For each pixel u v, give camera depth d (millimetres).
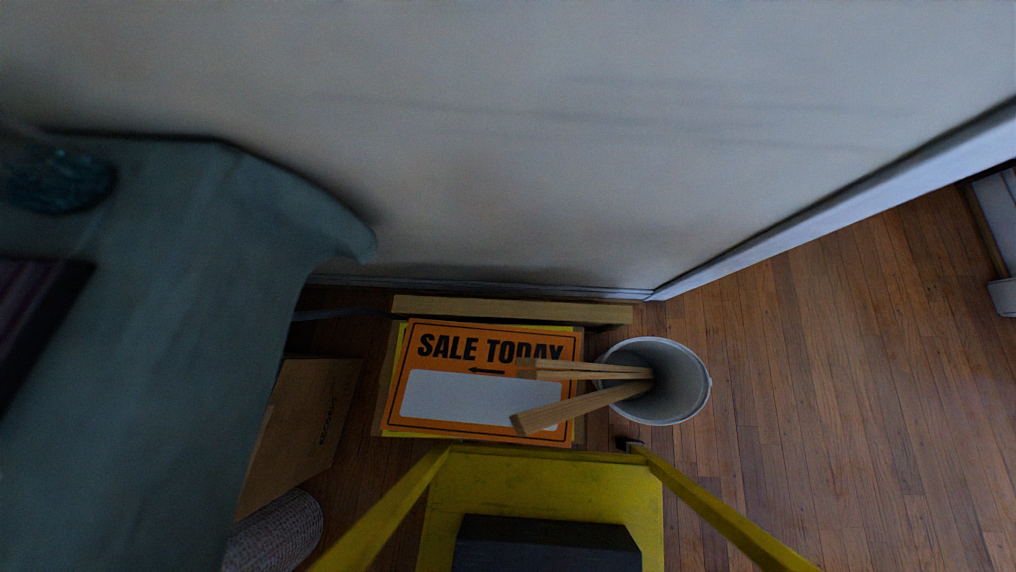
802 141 310
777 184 383
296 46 238
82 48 249
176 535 309
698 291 1049
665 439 908
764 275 1068
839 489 870
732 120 288
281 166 397
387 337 997
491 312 710
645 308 1030
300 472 754
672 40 220
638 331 1006
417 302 717
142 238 295
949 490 871
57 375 256
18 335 247
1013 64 225
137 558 277
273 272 421
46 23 230
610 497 675
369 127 321
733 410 933
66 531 234
